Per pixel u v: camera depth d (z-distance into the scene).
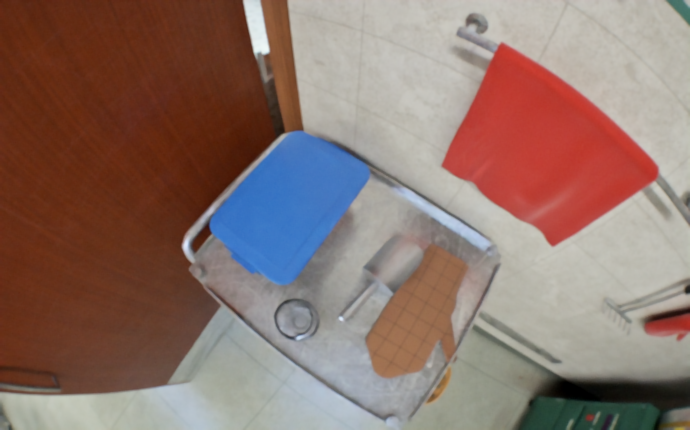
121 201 0.461
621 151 0.230
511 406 1.100
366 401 0.465
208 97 0.548
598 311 0.552
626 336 0.506
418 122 0.558
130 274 0.562
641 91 0.196
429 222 0.635
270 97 0.938
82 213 0.376
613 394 0.790
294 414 1.130
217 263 0.586
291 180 0.517
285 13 0.504
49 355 0.336
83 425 0.885
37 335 0.302
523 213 0.443
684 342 0.288
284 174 0.523
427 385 0.476
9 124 0.174
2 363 0.187
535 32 0.266
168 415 1.058
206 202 0.734
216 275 0.574
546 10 0.230
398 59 0.462
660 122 0.193
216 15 0.429
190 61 0.449
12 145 0.191
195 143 0.589
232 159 0.746
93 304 0.464
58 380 0.362
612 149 0.240
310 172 0.525
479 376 1.200
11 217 0.221
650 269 0.337
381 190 0.671
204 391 1.152
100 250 0.448
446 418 1.107
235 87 0.605
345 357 0.506
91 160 0.355
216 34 0.461
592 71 0.242
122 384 0.643
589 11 0.184
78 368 0.437
